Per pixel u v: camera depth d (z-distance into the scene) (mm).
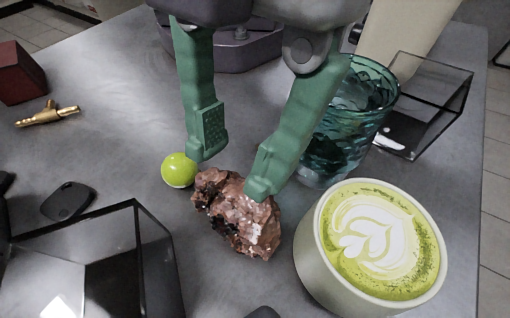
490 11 1638
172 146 275
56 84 350
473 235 210
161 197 236
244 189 143
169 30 352
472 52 392
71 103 324
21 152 272
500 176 1278
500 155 1364
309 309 178
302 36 83
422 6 237
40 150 274
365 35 291
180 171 214
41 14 2576
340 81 95
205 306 179
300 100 99
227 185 185
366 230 146
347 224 149
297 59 87
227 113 308
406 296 125
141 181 247
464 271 193
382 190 163
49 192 240
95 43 423
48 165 261
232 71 357
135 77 359
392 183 243
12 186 245
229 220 172
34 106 321
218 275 193
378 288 127
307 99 97
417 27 250
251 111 310
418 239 143
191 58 124
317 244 140
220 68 355
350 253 138
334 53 91
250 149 271
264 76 356
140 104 321
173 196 236
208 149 160
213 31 121
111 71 369
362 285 128
